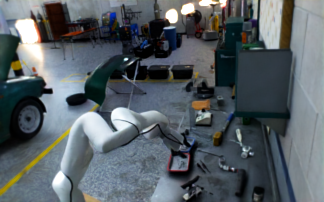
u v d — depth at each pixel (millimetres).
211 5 8827
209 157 1521
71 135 935
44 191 2688
